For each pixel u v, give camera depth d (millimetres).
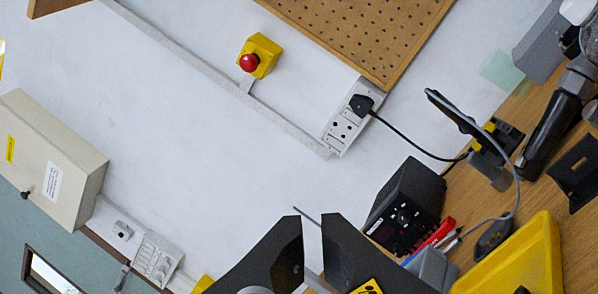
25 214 1667
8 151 1374
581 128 521
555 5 718
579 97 517
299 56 1016
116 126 1293
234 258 1354
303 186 1160
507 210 579
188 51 1096
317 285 1211
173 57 1128
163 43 1104
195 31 1076
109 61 1203
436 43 905
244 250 1326
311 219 1157
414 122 991
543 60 721
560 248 412
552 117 530
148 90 1198
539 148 536
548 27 698
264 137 1137
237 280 184
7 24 1281
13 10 1249
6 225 1760
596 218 390
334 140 1031
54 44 1246
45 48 1265
